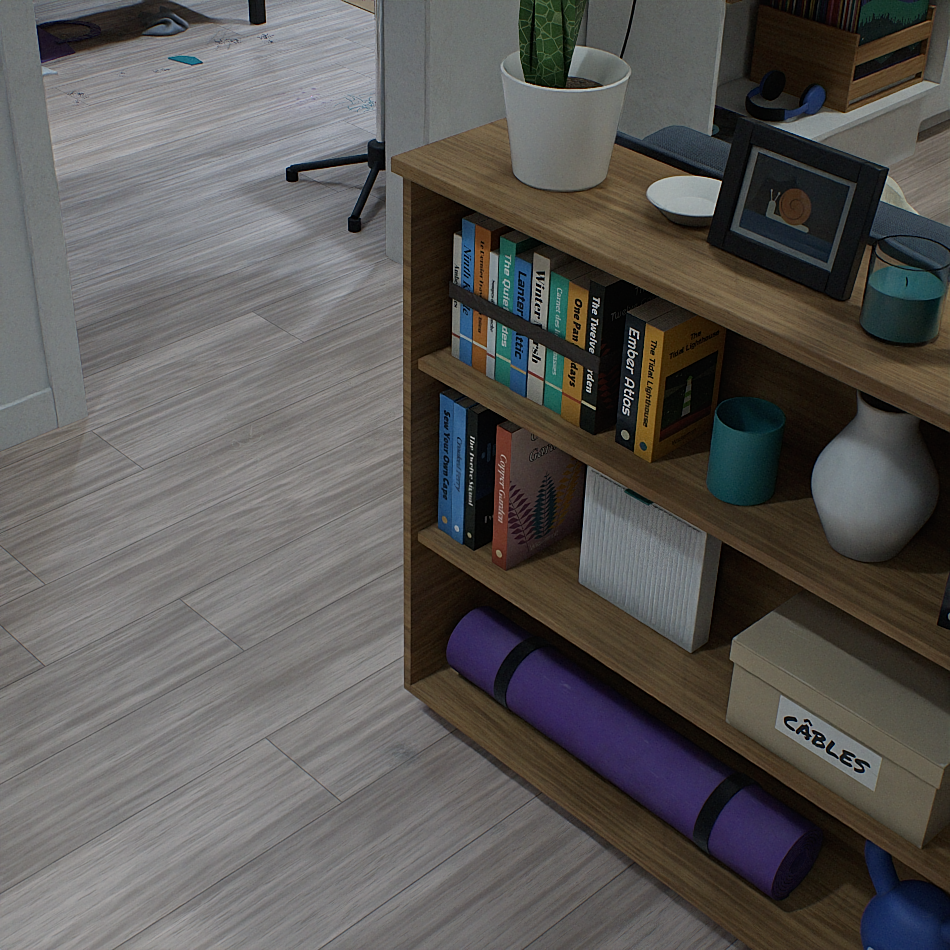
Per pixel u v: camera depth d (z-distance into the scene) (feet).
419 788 7.679
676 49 11.611
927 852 5.852
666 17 11.567
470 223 6.491
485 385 6.724
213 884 7.157
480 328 6.702
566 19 5.744
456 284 6.713
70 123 14.435
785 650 6.106
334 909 7.056
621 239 5.769
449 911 7.063
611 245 5.726
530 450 6.923
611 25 11.980
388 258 12.350
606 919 7.047
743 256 5.632
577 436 6.413
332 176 13.607
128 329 11.326
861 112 13.212
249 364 10.963
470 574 7.231
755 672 6.135
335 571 9.070
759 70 13.649
